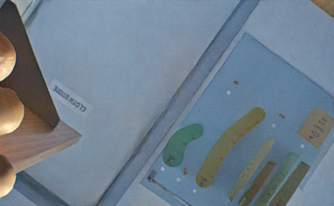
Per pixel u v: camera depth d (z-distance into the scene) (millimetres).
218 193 2119
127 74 2218
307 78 2125
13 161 489
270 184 2046
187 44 2220
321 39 2145
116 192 2122
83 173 2213
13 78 785
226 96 2122
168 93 2218
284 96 2124
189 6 2222
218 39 2129
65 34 2217
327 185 2341
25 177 2173
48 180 2212
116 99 2217
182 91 2127
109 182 2214
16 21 785
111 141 2215
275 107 2123
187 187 2118
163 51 2219
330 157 2342
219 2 2223
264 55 2124
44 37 2216
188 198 2118
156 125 2137
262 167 2121
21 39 785
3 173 123
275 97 2123
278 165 2122
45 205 2119
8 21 785
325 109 2125
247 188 2120
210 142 2120
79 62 2216
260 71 2124
